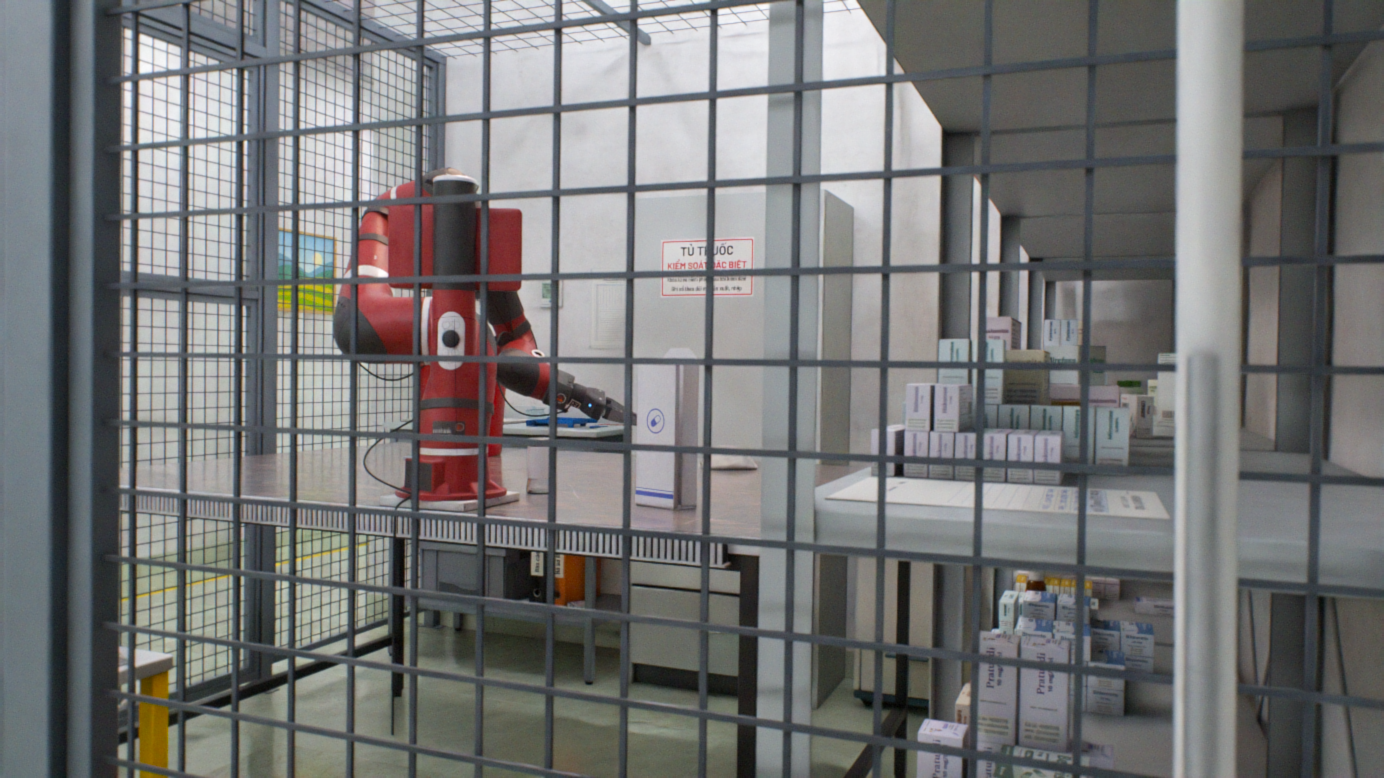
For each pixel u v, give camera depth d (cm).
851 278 374.9
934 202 365.8
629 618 60.3
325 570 559.9
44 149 75.0
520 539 178.5
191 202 560.9
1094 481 83.4
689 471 198.7
